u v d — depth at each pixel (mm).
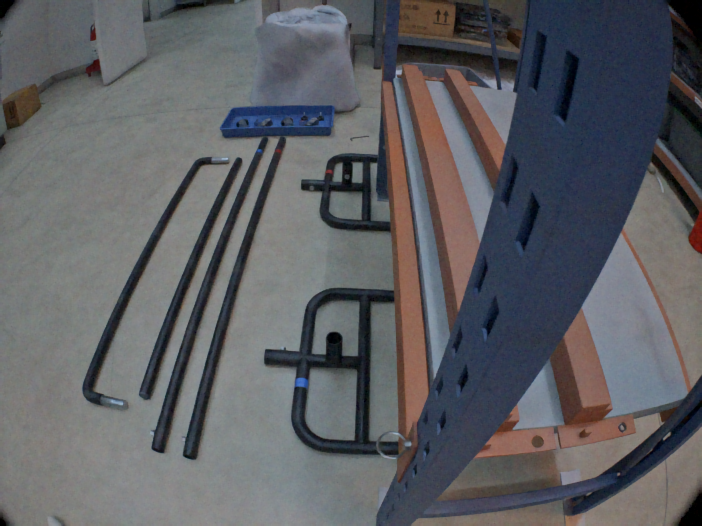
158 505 577
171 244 1055
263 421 717
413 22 1929
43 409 674
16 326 824
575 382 331
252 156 1380
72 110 1909
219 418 716
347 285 962
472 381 181
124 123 1660
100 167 1373
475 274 189
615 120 86
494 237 163
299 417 698
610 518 524
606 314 436
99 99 1975
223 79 2003
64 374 747
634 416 346
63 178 1337
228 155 1389
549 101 106
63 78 2554
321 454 675
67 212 1172
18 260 1004
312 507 603
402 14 1899
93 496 561
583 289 131
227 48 2522
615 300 452
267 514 590
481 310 177
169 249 1041
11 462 551
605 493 471
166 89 1954
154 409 717
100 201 1209
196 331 842
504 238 151
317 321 886
